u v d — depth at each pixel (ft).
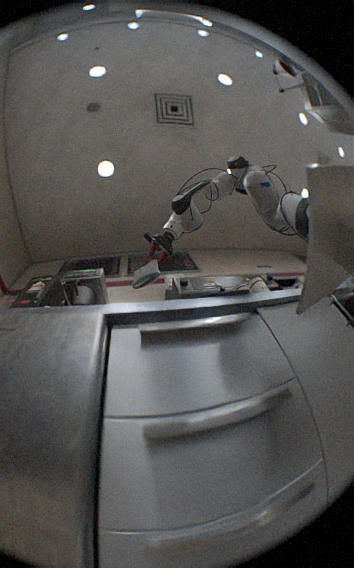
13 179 6.094
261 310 1.426
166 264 7.306
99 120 4.907
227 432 0.660
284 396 0.637
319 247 0.603
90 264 7.901
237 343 1.176
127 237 8.297
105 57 2.470
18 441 0.532
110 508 0.357
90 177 6.533
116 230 8.079
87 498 0.376
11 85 2.481
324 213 0.476
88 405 0.776
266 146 4.853
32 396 0.782
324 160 3.785
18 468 0.397
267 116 3.659
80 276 3.672
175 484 0.467
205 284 2.931
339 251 0.556
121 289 6.091
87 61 2.546
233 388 0.887
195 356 1.148
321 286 0.775
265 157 5.258
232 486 0.366
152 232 8.147
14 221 7.106
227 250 8.410
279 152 4.829
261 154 5.215
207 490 0.394
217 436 0.657
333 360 0.709
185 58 2.334
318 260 0.655
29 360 1.000
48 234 8.040
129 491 0.454
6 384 0.822
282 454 0.395
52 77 2.911
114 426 0.791
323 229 0.533
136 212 7.569
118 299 5.635
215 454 0.569
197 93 3.798
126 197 7.147
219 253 8.108
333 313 1.120
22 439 0.549
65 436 0.610
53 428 0.638
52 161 5.894
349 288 1.354
